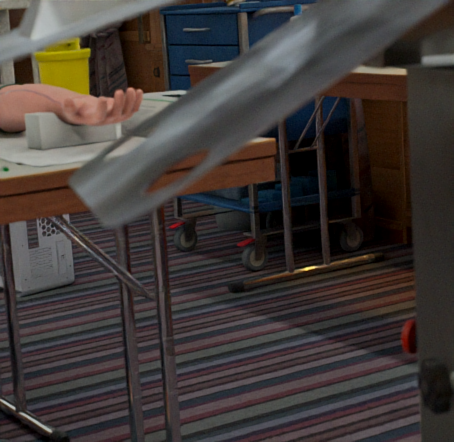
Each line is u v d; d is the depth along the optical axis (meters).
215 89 1.177
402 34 0.956
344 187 4.741
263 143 2.109
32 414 3.044
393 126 4.780
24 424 3.078
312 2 4.481
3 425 3.081
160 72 6.213
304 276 4.400
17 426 3.067
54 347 3.726
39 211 1.915
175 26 4.721
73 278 4.493
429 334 1.389
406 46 1.313
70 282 4.490
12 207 1.892
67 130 2.168
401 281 4.240
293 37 1.178
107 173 1.128
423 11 0.975
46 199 1.919
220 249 4.930
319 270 4.397
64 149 2.138
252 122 0.981
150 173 1.030
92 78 6.524
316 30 1.146
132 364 2.529
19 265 4.330
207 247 4.983
